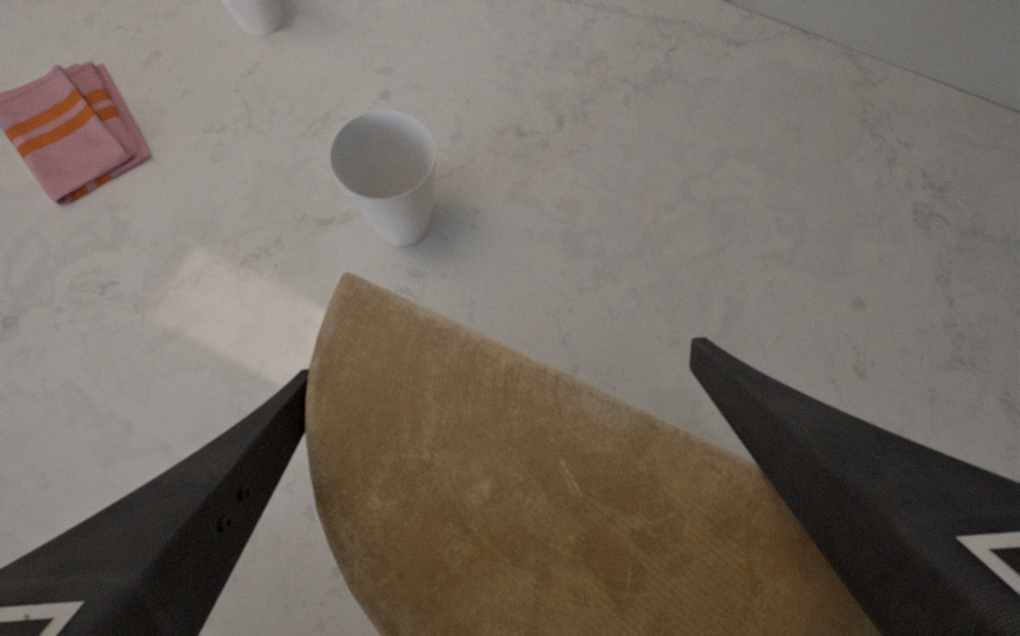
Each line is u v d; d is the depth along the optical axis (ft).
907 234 1.673
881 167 1.755
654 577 0.307
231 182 1.641
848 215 1.688
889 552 0.200
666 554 0.309
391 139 1.400
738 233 1.651
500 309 1.536
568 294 1.560
